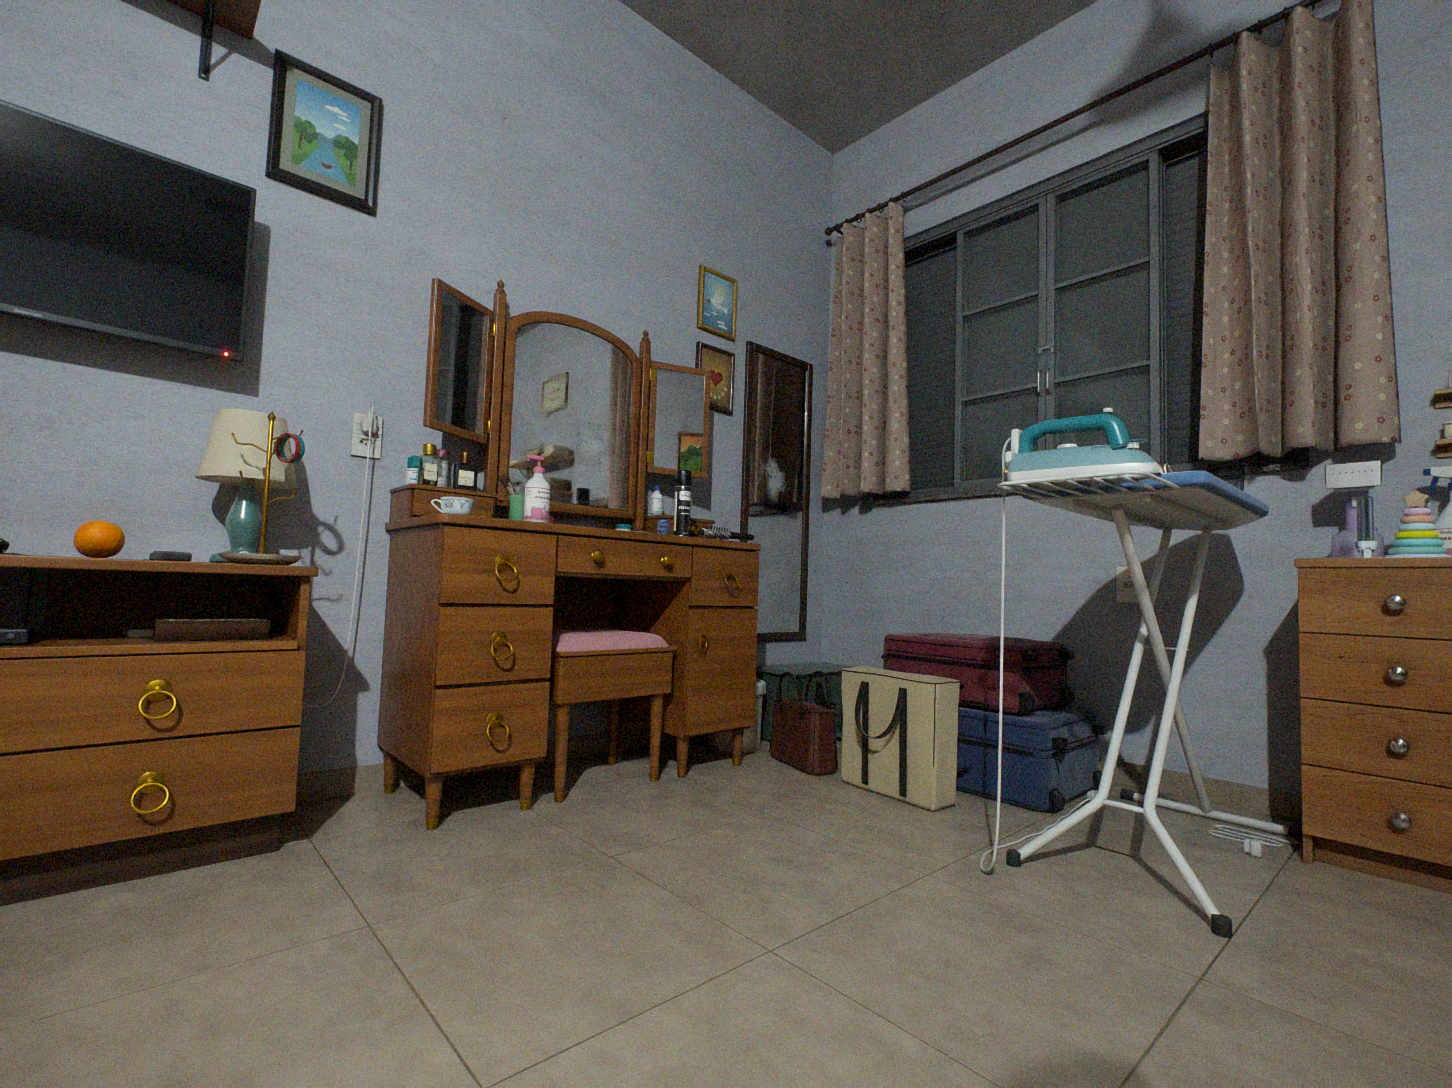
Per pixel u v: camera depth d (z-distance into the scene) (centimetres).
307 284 181.0
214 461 151.9
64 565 120.3
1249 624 200.1
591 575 188.5
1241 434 197.2
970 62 274.5
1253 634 199.3
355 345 188.6
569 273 234.5
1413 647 146.0
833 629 316.1
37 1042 84.6
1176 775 210.6
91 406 152.0
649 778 207.2
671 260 265.0
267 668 140.7
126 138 157.0
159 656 129.2
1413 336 178.2
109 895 123.2
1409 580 147.1
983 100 276.0
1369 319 174.8
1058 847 162.8
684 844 156.8
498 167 217.9
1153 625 158.8
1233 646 202.6
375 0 194.1
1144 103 230.7
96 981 97.5
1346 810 152.2
